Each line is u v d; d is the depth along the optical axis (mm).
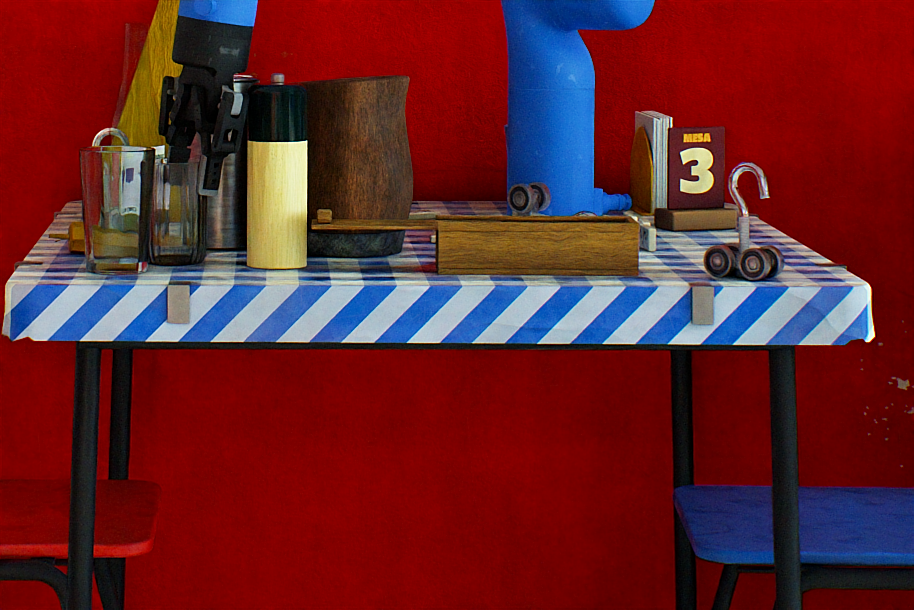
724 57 3325
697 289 2508
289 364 3334
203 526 3340
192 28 2648
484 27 3322
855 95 3328
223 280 2544
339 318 2506
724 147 3018
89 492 2569
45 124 3322
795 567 2578
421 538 3342
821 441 3342
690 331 2510
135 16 3318
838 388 3340
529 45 2956
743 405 3340
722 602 3065
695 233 2961
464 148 3327
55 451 3335
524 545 3344
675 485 3254
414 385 3336
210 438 3336
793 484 2578
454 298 2507
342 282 2533
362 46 3321
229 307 2505
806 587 2704
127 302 2503
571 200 2956
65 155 3323
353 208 2711
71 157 3323
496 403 3337
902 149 3331
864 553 2720
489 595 3345
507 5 2971
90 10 3317
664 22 3323
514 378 3337
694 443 3341
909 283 3336
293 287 2506
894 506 2940
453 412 3337
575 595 3346
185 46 2652
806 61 3326
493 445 3339
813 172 3331
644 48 3324
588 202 2973
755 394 3339
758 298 2512
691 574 3257
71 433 3335
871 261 3335
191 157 2785
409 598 3345
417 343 2568
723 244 2857
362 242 2721
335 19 3320
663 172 3148
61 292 2502
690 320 2511
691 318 2511
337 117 2719
